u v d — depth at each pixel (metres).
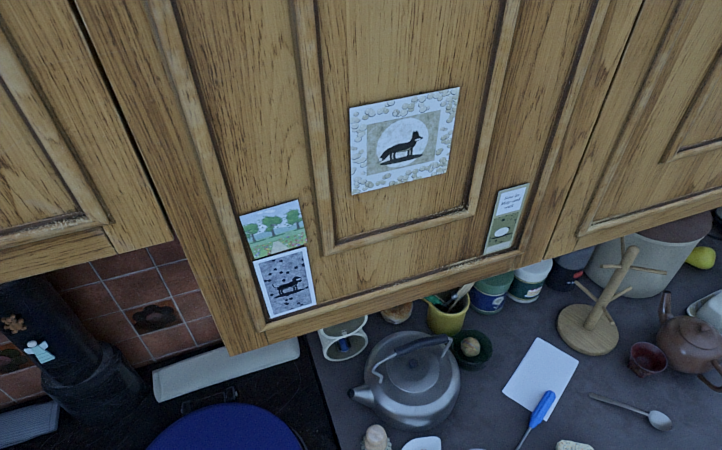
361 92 0.495
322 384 1.174
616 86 0.613
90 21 0.370
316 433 1.106
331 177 0.558
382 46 0.468
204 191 0.514
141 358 1.222
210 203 0.527
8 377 1.108
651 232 1.168
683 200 0.866
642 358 1.180
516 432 1.080
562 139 0.639
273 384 1.193
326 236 0.615
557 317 1.290
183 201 0.514
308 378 1.202
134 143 0.464
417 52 0.485
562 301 1.325
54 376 0.972
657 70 0.608
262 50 0.431
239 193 0.533
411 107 0.525
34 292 0.837
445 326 1.218
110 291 1.031
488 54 0.515
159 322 1.151
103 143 0.440
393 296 0.777
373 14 0.442
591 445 1.056
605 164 0.721
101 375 1.030
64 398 1.021
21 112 0.397
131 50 0.394
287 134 0.501
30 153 0.425
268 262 0.619
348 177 0.570
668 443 1.054
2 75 0.370
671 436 1.064
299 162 0.531
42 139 0.412
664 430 1.063
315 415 1.135
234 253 0.582
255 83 0.450
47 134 0.410
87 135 0.430
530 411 1.113
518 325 1.276
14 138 0.412
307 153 0.524
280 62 0.444
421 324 1.286
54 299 0.889
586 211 0.792
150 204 0.503
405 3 0.445
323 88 0.475
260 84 0.453
